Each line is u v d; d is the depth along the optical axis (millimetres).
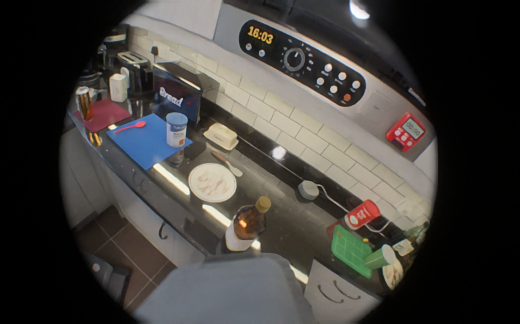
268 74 431
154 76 804
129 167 618
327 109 404
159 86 826
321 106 408
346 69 323
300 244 649
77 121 659
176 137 721
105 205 1227
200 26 424
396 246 746
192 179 668
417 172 359
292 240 650
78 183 865
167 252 962
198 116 839
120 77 785
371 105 333
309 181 866
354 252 702
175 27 483
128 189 723
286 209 746
